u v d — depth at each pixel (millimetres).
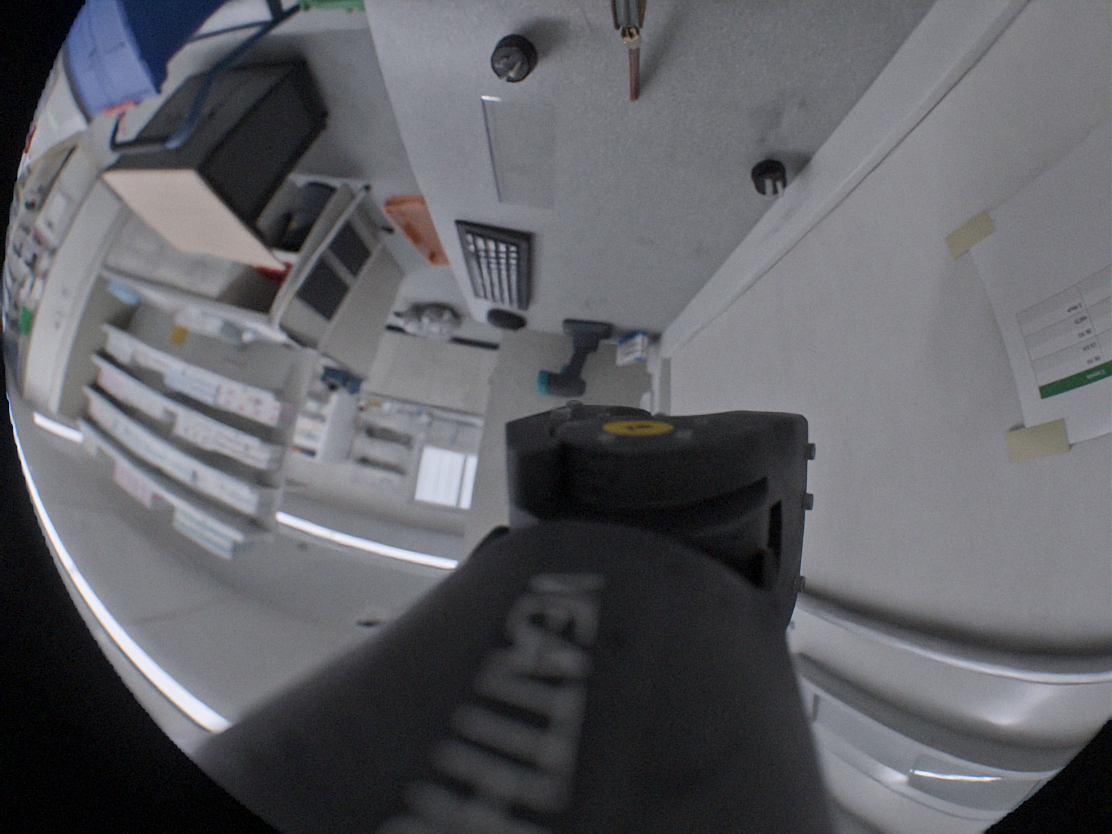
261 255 1000
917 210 221
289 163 1002
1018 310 136
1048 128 113
